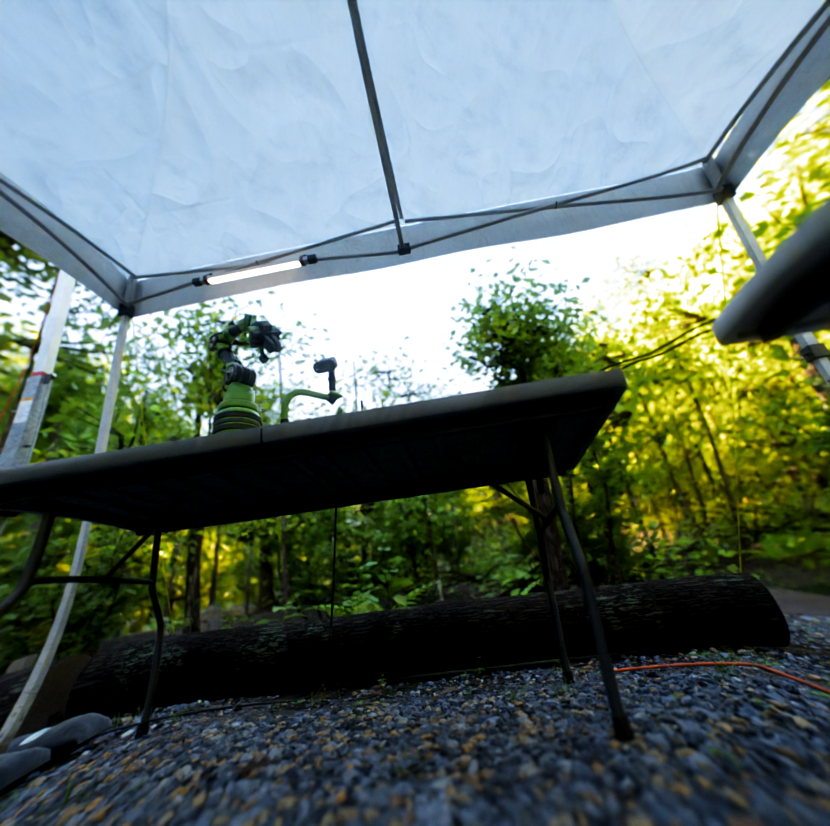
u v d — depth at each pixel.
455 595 6.165
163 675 2.069
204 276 2.223
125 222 2.214
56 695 2.222
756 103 1.963
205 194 2.185
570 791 0.690
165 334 4.818
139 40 1.845
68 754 1.652
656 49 1.906
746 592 1.835
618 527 4.654
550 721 1.010
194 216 2.249
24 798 1.399
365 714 1.335
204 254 2.385
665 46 1.894
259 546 4.265
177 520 1.822
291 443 1.196
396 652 1.921
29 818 1.208
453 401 1.097
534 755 0.814
